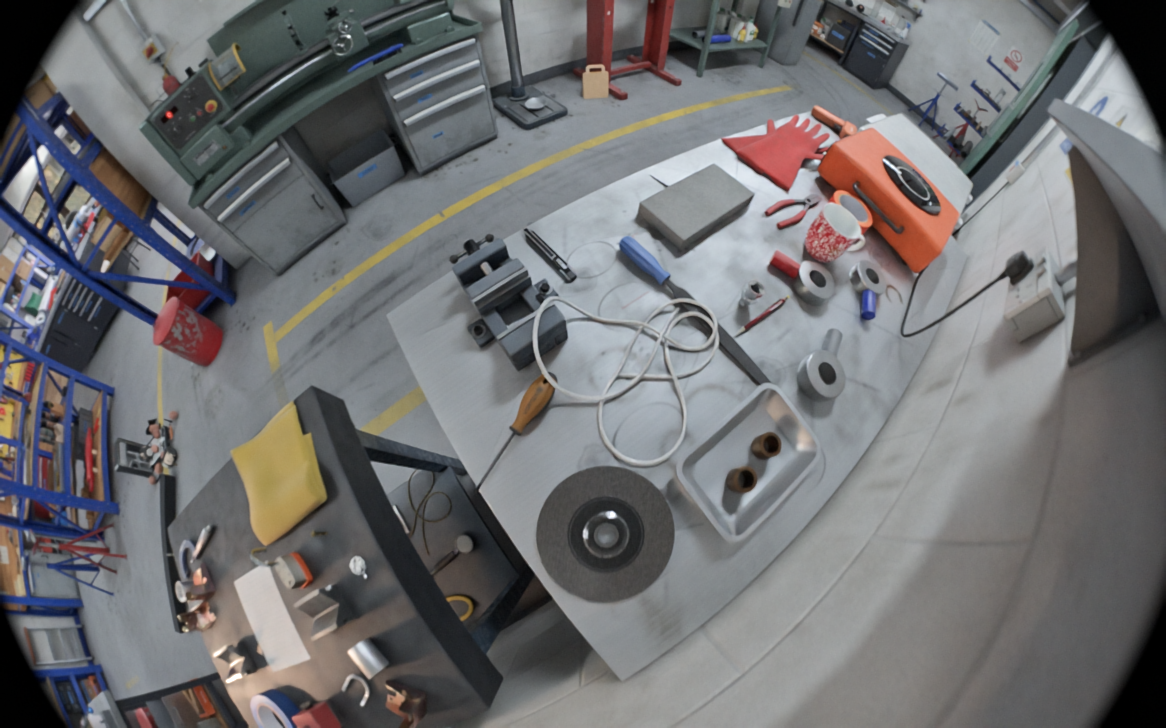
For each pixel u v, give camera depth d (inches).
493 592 36.94
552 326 17.56
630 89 83.80
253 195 44.43
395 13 38.78
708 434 17.00
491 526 47.53
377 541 16.36
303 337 57.87
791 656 8.69
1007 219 17.44
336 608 13.96
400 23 41.52
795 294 21.09
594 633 14.86
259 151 39.16
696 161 25.30
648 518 16.51
